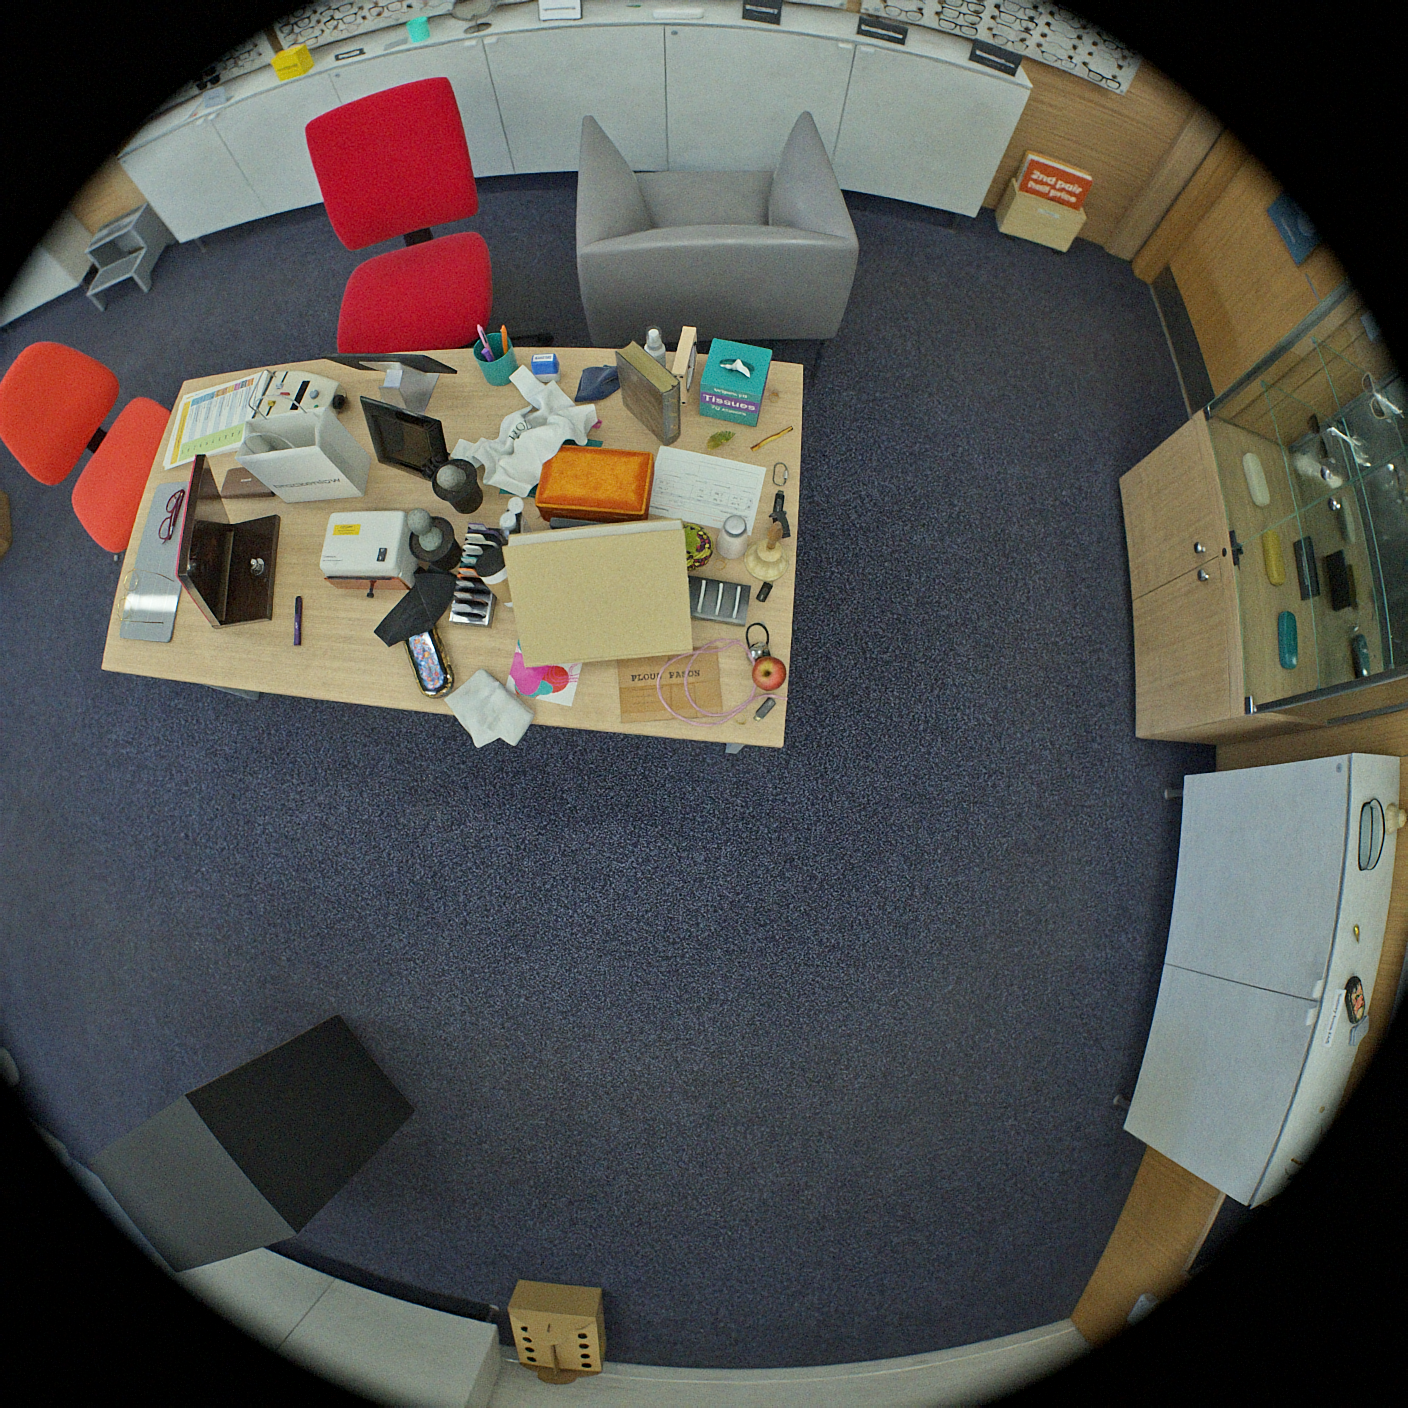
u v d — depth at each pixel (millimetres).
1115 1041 1852
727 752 2001
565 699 1304
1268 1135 968
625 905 1951
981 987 1900
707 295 1676
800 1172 1808
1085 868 1952
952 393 2203
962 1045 1871
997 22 1261
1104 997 1881
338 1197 1765
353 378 1422
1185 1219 1334
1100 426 2195
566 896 1955
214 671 1315
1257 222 1422
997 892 1947
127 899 1928
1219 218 1655
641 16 1436
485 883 1960
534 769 2011
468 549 1269
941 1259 1724
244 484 1352
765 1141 1829
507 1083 1861
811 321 1803
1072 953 1909
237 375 1438
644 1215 1783
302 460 1183
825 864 1967
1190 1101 1365
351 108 1303
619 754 2017
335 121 1317
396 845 1975
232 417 1397
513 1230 1765
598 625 1233
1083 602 2086
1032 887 1947
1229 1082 1227
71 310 2413
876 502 2135
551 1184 1801
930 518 2127
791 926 1939
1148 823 1970
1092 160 1868
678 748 2019
